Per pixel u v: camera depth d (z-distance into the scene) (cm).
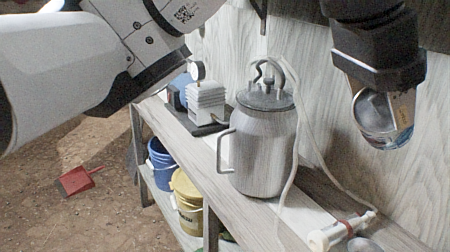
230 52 126.6
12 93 18.1
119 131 283.7
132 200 202.2
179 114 119.5
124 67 30.6
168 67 32.1
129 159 230.6
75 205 197.4
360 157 80.8
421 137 65.8
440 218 65.9
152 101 138.2
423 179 67.4
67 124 294.3
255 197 81.5
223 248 129.8
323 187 86.6
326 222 74.9
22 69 19.1
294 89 97.6
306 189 85.7
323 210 78.5
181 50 35.8
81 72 24.1
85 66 24.6
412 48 30.3
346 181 86.8
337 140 86.5
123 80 29.8
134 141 173.8
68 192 207.9
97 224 183.4
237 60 123.2
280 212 77.7
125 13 30.6
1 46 18.5
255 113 72.4
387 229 73.2
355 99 39.1
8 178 220.6
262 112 71.6
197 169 93.3
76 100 24.2
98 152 252.2
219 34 131.3
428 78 62.1
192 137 110.3
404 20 28.7
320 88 87.9
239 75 124.3
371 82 32.1
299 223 74.5
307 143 97.6
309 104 93.1
